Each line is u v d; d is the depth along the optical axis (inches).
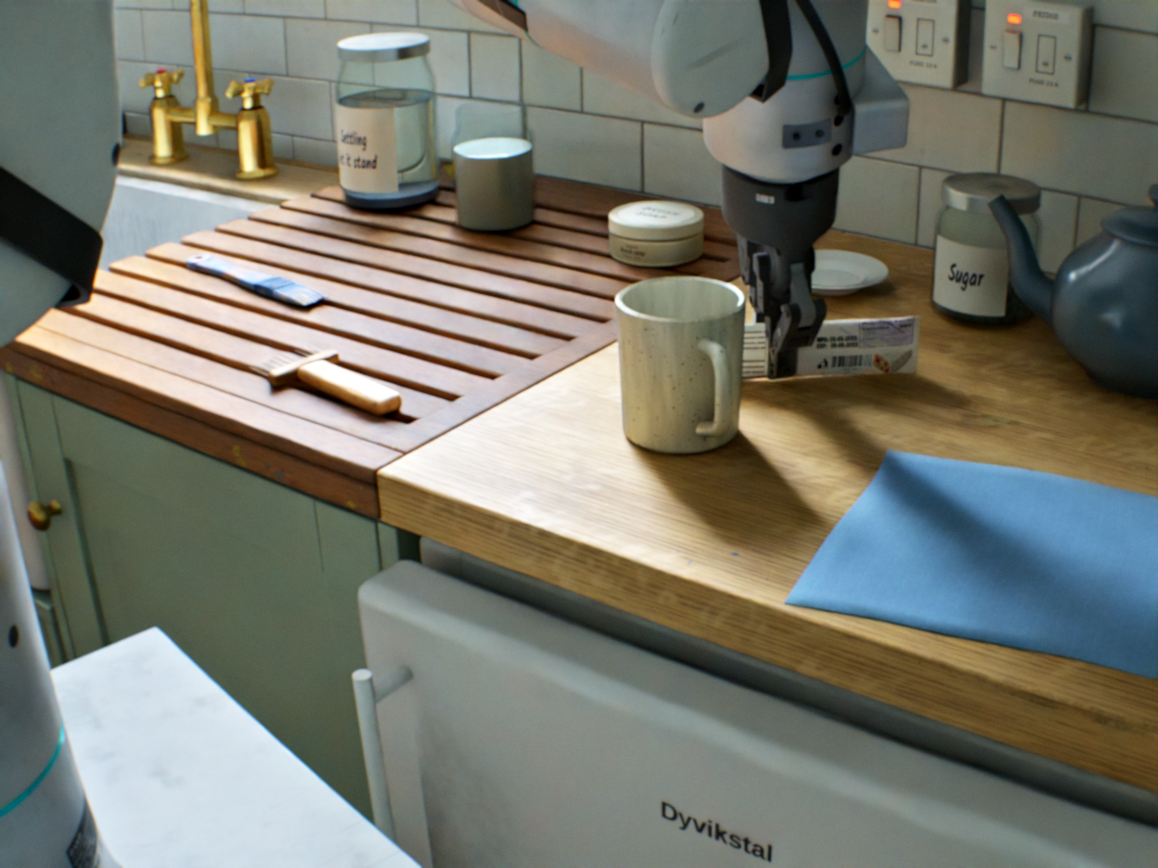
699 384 34.86
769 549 31.65
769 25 29.33
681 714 30.11
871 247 51.15
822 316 35.98
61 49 14.03
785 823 29.33
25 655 18.69
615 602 31.90
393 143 53.98
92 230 15.01
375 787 34.25
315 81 64.95
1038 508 33.37
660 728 30.30
